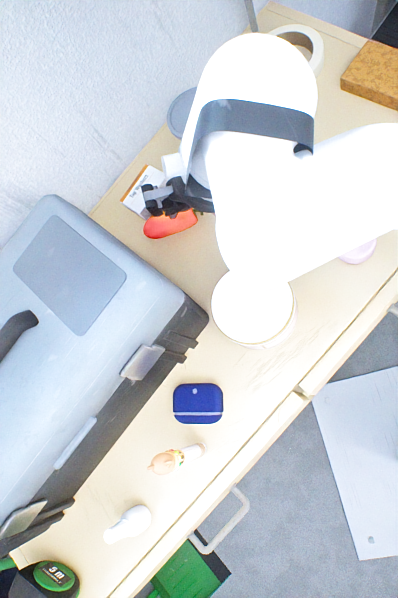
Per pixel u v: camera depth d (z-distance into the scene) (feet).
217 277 1.830
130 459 1.763
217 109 0.742
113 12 1.559
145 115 2.015
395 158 0.785
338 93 1.846
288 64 0.762
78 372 1.274
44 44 1.453
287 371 1.635
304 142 0.759
